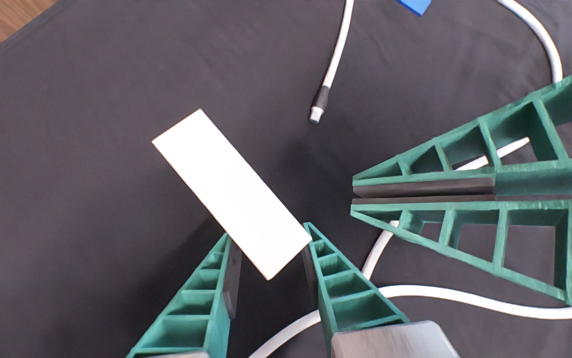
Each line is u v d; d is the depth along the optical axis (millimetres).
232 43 197
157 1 195
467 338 173
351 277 82
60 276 144
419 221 67
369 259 170
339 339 58
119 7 188
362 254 175
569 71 252
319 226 175
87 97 169
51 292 141
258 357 145
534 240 200
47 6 178
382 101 207
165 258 154
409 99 212
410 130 205
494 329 178
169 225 159
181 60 187
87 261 147
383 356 54
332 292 82
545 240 202
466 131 57
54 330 137
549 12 268
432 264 182
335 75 206
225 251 95
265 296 159
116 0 189
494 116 53
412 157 65
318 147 188
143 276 150
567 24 269
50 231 148
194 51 190
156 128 172
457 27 241
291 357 153
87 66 174
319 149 188
